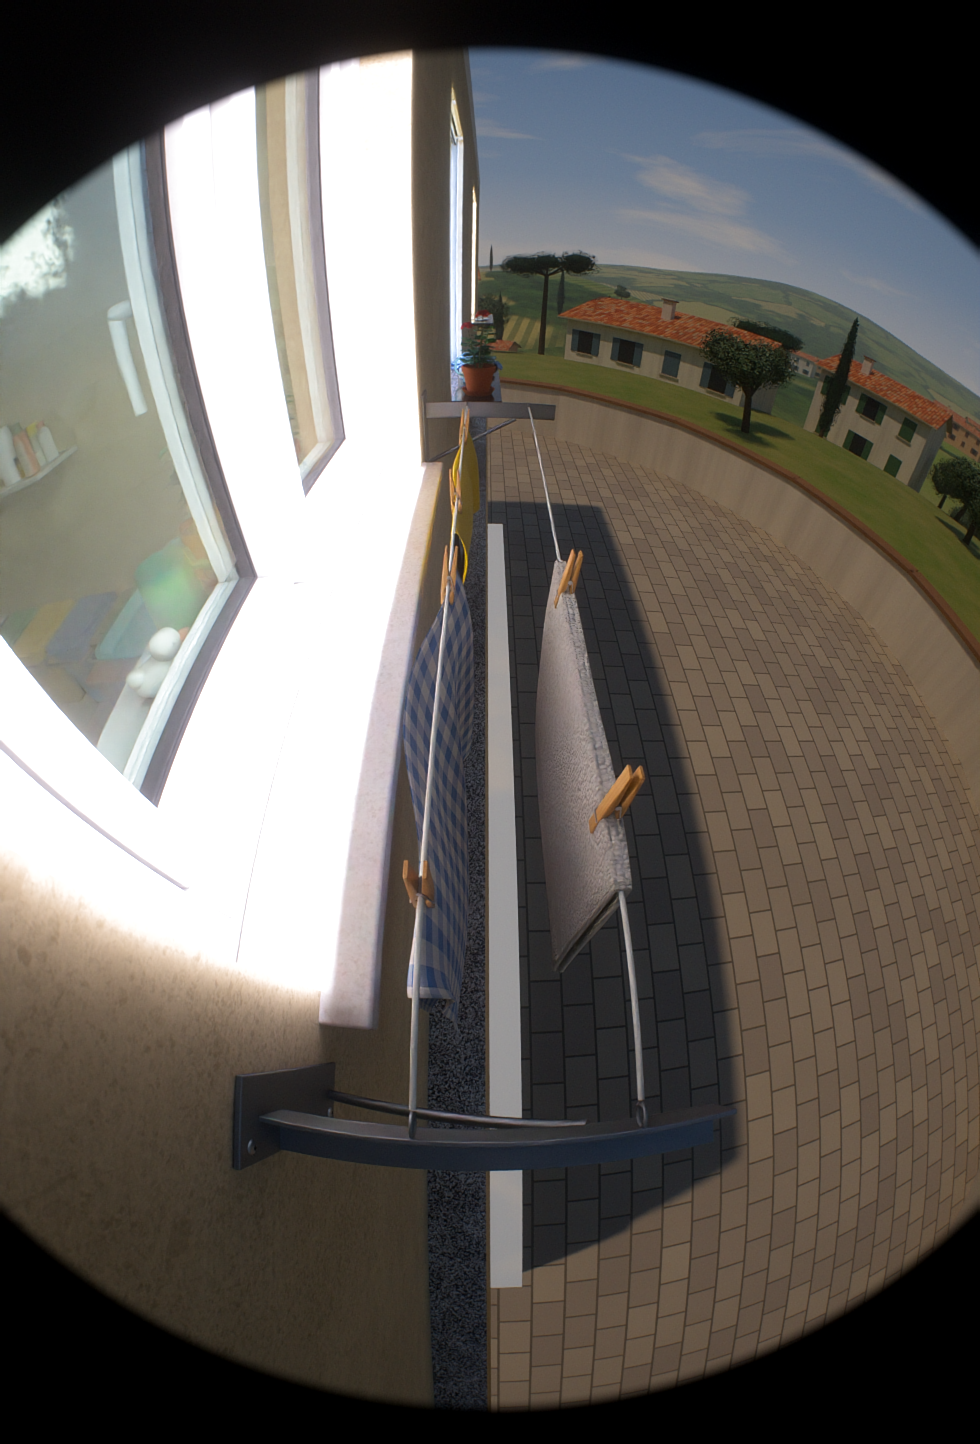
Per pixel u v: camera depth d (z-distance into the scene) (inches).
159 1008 5.58
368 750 19.17
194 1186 4.61
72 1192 2.17
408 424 32.40
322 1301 6.57
